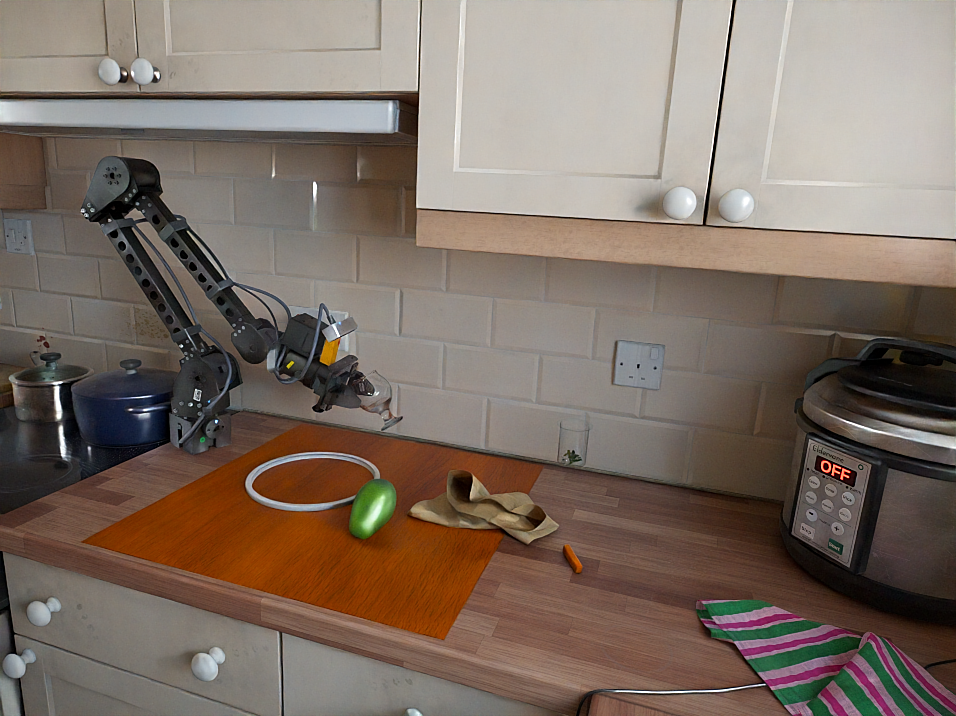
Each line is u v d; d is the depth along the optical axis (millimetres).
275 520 990
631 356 1166
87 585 923
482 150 875
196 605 833
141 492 1059
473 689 746
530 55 829
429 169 898
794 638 761
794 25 731
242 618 811
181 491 1068
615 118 813
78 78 1055
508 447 1293
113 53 1023
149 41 997
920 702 664
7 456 1193
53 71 1068
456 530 989
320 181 1302
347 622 763
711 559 947
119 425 1246
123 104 1076
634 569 909
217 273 1194
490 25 837
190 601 834
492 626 770
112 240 1194
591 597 838
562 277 1185
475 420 1303
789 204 767
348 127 958
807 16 726
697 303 1119
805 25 728
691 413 1163
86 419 1247
